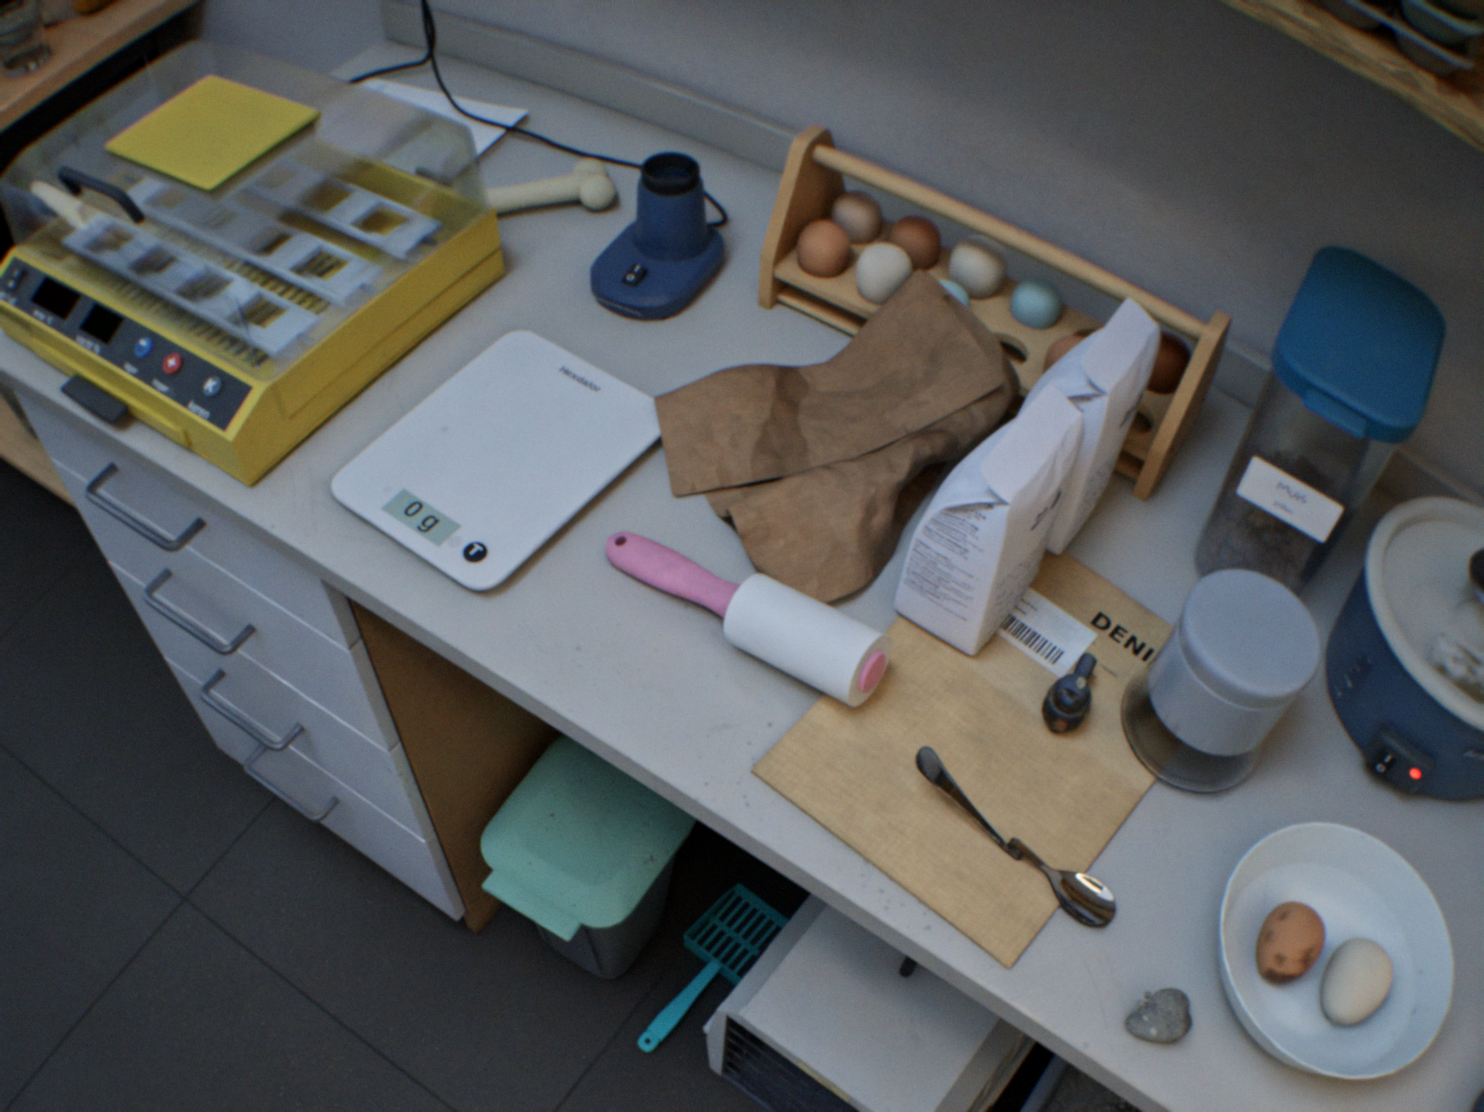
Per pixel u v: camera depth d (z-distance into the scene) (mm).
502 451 962
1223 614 761
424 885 1652
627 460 957
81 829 1850
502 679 909
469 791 1500
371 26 1269
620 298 1024
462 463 958
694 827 1836
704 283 1048
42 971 1762
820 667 843
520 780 1606
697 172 977
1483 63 515
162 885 1812
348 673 1178
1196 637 754
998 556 788
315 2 1275
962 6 869
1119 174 921
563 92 1188
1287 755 874
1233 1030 795
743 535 905
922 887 832
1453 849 843
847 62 988
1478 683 768
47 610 2011
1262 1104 775
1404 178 740
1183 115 833
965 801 829
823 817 852
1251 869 795
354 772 1437
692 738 882
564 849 1471
